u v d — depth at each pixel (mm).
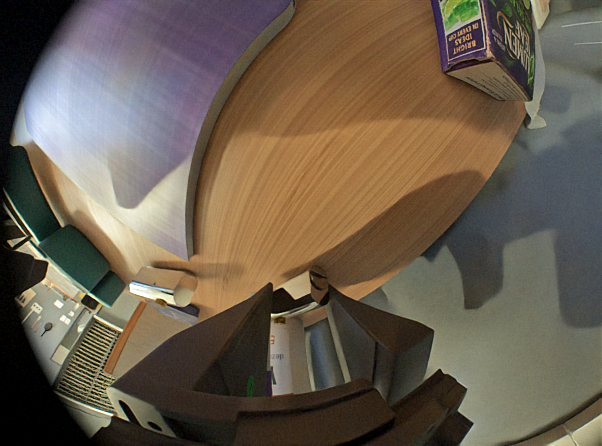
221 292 73
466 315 72
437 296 103
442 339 74
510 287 56
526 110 54
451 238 123
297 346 101
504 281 62
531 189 65
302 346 107
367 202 65
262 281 77
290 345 96
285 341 97
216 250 52
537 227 53
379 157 54
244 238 55
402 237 92
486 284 74
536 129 61
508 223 78
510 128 67
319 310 137
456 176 76
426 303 107
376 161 54
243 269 66
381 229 80
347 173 54
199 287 63
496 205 94
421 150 57
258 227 54
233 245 55
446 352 63
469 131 58
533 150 66
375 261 100
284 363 75
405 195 70
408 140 53
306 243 68
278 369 67
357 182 57
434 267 122
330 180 53
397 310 124
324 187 54
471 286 83
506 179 91
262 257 65
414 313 109
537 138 61
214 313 93
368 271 106
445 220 102
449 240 124
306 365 89
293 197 52
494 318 53
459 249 110
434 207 85
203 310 85
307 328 207
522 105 54
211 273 59
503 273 66
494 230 88
